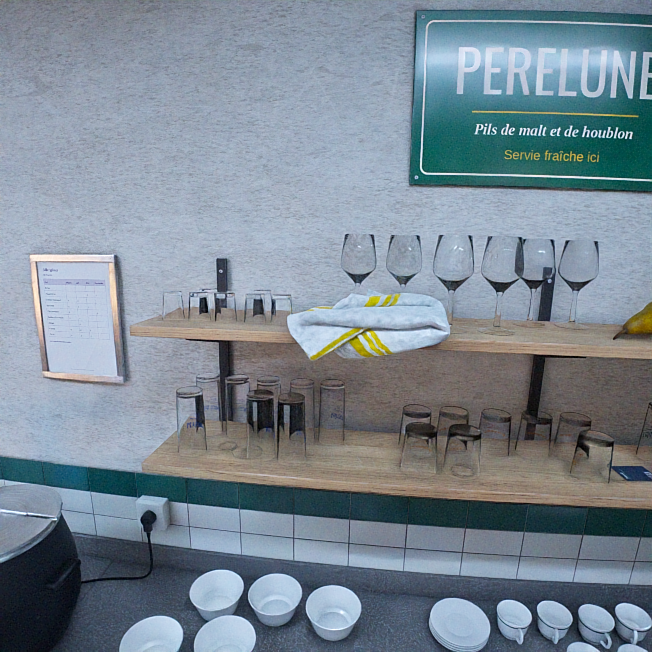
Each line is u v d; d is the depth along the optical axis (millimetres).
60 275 1057
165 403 1103
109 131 979
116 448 1150
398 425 1039
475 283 951
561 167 871
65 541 933
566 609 990
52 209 1034
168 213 1002
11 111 997
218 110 941
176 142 966
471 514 1057
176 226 1006
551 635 956
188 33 914
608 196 880
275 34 894
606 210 886
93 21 931
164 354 1076
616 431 978
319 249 977
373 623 1027
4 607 782
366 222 953
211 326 799
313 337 726
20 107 992
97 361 1093
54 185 1021
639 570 1035
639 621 976
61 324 1084
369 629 1010
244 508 1131
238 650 936
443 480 817
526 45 832
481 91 861
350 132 918
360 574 1120
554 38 823
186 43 919
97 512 1196
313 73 902
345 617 1036
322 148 932
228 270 1012
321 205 957
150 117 961
